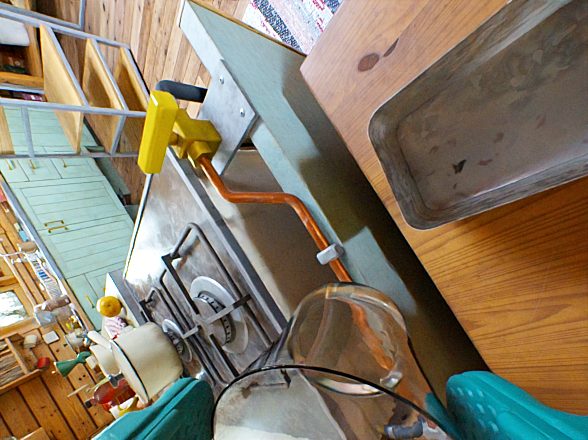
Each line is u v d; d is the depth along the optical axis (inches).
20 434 69.09
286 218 15.34
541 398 7.79
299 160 8.52
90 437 78.67
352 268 8.11
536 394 7.84
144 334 20.06
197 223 12.97
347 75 7.79
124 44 60.02
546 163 5.78
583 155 5.27
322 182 8.90
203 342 19.20
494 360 8.24
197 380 3.41
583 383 6.98
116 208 87.42
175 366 20.40
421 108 6.82
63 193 79.12
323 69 8.17
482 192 6.68
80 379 80.97
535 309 7.03
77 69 84.10
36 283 84.00
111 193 88.30
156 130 7.42
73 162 84.79
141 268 22.03
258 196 8.34
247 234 12.79
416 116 6.99
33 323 75.68
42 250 69.32
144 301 23.11
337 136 11.71
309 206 8.25
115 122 61.34
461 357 10.20
